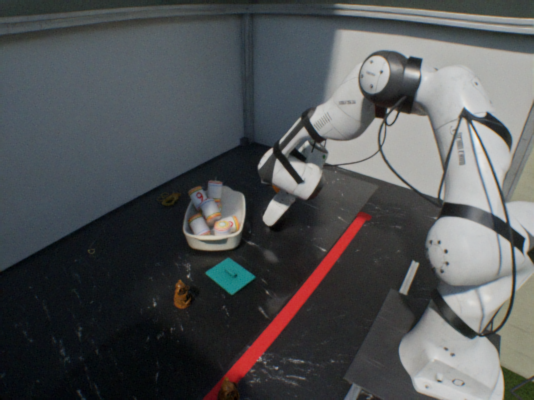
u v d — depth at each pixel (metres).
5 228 0.826
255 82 1.519
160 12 0.997
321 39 1.222
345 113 0.658
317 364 0.633
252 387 0.591
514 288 0.338
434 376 0.535
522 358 1.302
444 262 0.393
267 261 0.914
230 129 1.560
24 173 0.833
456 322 0.464
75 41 0.832
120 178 1.131
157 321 0.728
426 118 1.104
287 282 0.842
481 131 0.414
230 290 0.804
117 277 0.849
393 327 0.676
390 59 0.488
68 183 0.964
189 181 1.323
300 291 0.816
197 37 1.203
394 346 0.632
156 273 0.868
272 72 1.435
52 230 0.959
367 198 1.201
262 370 0.624
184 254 0.939
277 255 0.935
